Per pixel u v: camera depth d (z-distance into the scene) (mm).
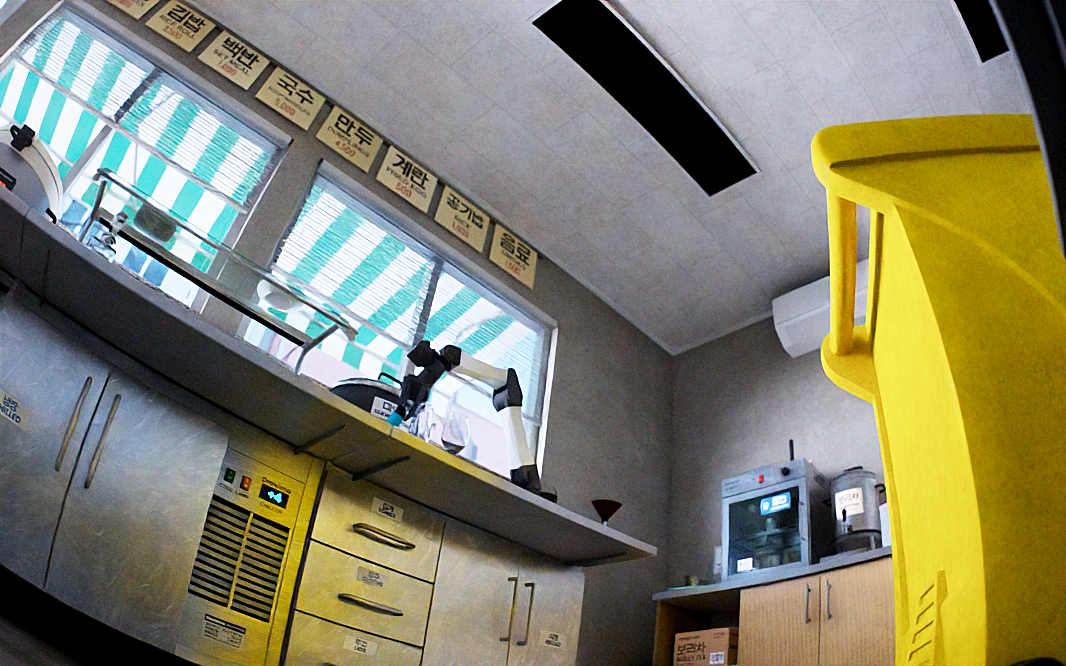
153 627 1114
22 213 923
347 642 1501
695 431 3913
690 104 2718
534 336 3426
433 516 1867
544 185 3297
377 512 1732
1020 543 604
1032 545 591
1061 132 462
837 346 1622
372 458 1614
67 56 1798
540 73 2717
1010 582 582
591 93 2778
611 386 3731
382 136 3063
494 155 3162
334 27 2561
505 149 3121
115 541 1130
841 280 1403
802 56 2401
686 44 2479
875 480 2586
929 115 2462
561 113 2896
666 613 2874
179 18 2276
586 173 3193
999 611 567
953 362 803
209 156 2294
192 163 2232
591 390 3578
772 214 3230
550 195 3351
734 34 2388
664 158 3041
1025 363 739
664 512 3693
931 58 2194
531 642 1945
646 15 2389
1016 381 733
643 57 2547
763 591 2479
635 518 3472
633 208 3353
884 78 2374
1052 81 414
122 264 1858
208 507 1347
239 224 2363
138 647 1457
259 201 2408
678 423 4051
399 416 1801
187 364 1332
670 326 4165
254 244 2333
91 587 1035
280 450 1604
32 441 1040
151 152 2090
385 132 3056
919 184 990
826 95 2543
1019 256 818
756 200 3169
